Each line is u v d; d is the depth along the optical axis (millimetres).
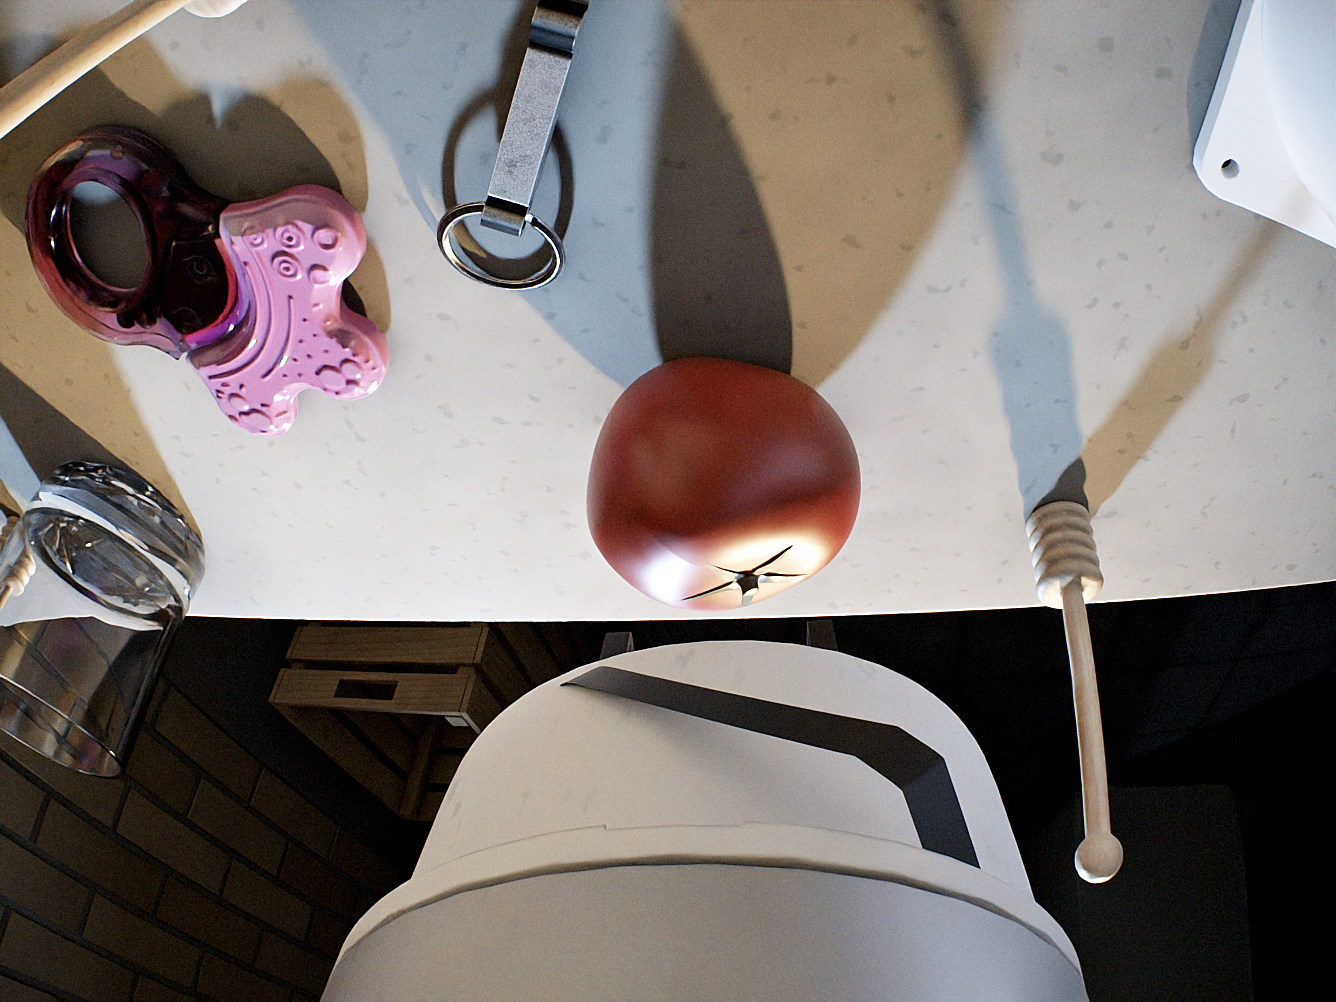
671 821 79
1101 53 143
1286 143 137
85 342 242
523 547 290
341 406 250
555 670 1277
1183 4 128
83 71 101
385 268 210
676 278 203
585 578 299
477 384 237
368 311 222
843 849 60
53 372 254
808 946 51
